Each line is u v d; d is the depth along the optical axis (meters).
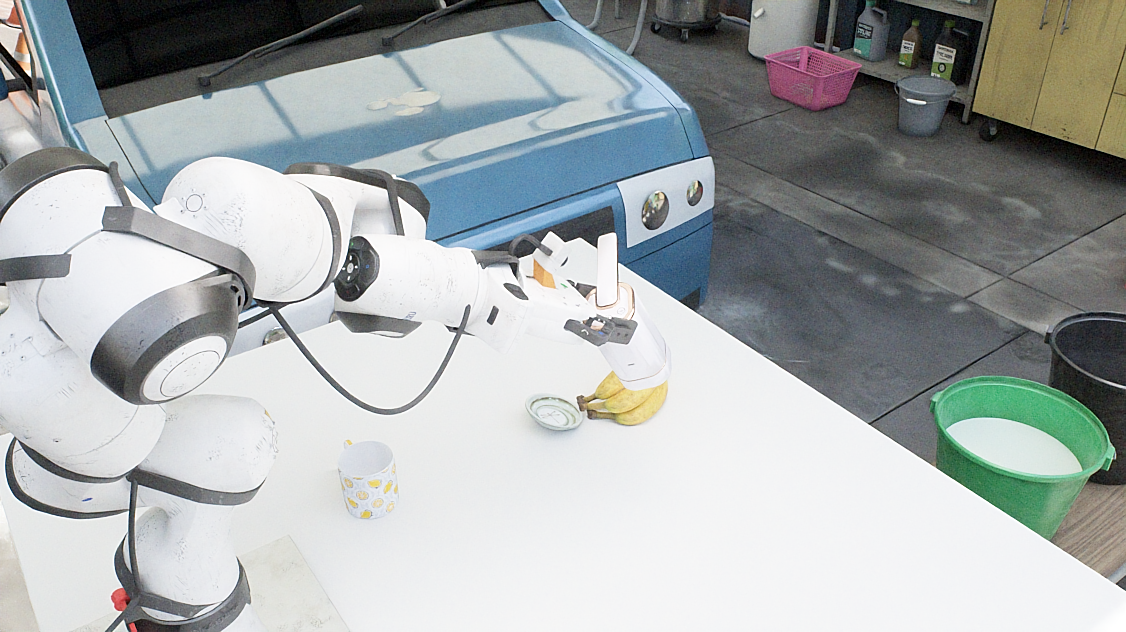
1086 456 1.763
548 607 1.265
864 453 1.510
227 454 0.968
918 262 3.631
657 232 2.544
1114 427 1.899
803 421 1.579
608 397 1.565
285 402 1.644
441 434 1.566
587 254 2.063
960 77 4.860
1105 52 3.933
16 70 2.700
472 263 1.042
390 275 0.979
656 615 1.251
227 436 0.970
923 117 4.582
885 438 1.540
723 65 5.590
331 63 2.634
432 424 1.588
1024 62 4.219
